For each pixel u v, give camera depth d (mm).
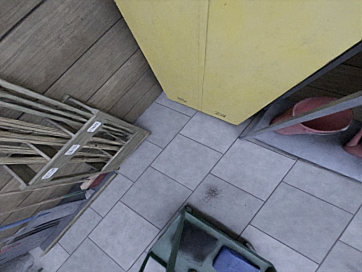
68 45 489
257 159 941
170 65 599
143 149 1115
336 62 489
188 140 1066
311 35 257
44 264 1016
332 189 822
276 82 408
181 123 1115
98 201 1068
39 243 1035
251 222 852
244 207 880
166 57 554
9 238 771
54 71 508
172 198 974
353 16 209
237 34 322
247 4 257
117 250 950
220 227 875
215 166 979
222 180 946
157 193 1003
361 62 483
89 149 955
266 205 861
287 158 909
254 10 261
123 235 969
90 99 707
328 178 840
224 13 291
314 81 641
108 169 950
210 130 1055
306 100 588
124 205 1023
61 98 591
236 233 851
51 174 558
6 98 454
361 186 801
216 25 325
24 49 413
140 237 945
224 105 735
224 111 816
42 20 403
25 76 455
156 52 553
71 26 462
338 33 236
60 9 416
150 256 753
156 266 883
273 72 378
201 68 511
